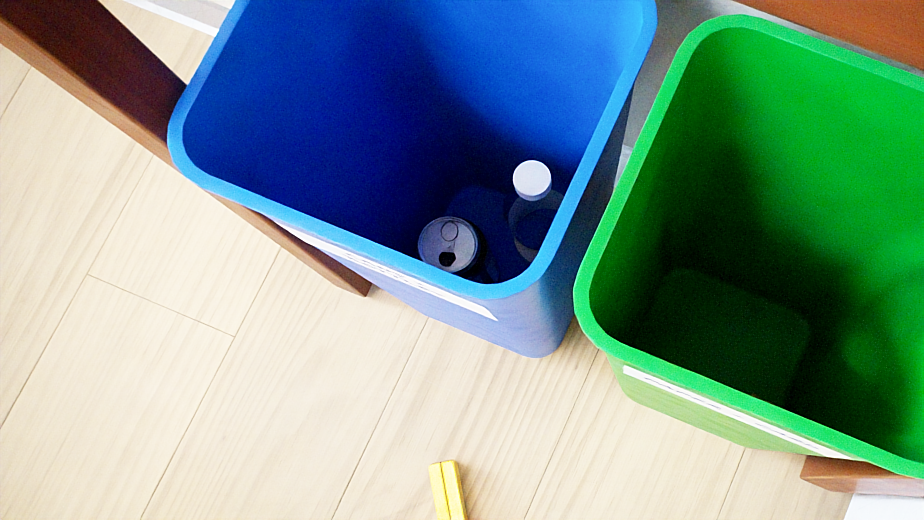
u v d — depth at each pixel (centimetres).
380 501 77.4
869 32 8.7
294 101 50.1
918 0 7.9
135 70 39.6
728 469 77.7
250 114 46.6
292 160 52.5
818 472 70.9
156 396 79.4
